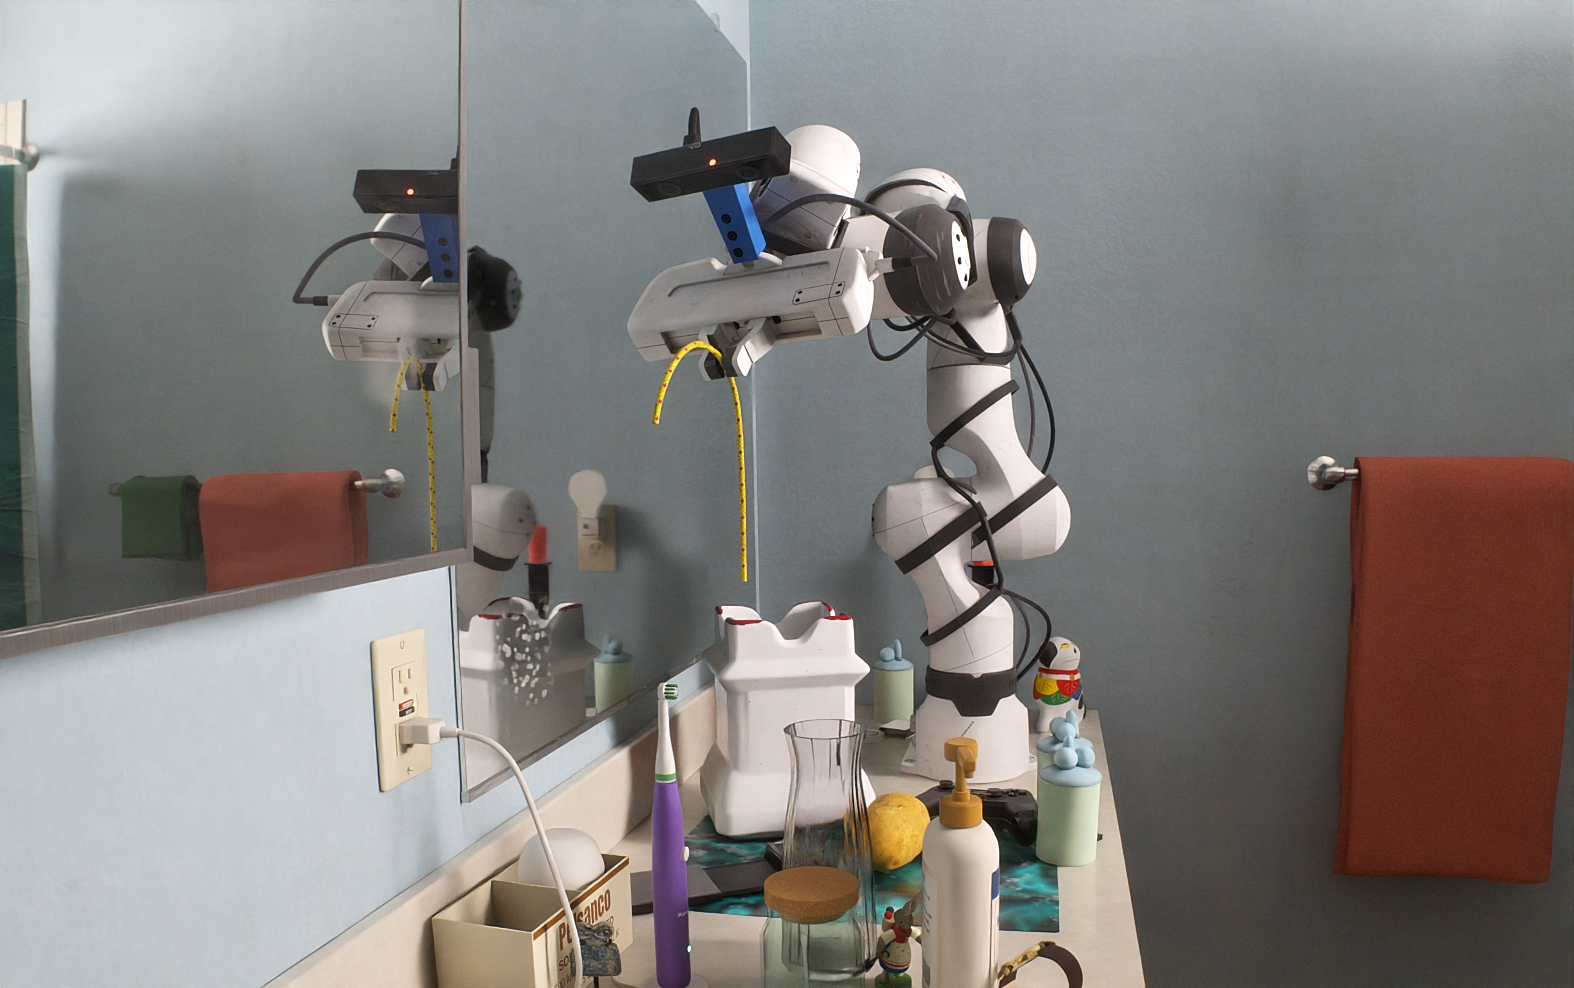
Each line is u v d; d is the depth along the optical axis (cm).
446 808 90.3
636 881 107.7
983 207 179.7
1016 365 180.2
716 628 132.7
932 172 127.5
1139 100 173.3
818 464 188.1
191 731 61.8
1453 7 161.7
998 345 144.3
